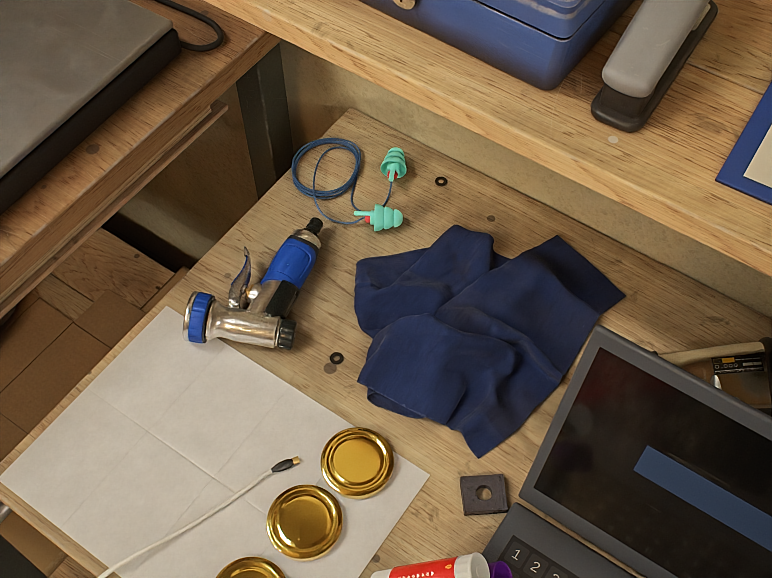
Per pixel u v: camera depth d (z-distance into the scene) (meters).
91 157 0.878
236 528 0.826
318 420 0.885
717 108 0.604
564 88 0.616
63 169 0.870
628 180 0.570
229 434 0.877
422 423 0.883
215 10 0.996
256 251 1.000
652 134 0.592
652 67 0.563
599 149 0.585
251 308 0.917
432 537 0.820
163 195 1.674
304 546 0.806
